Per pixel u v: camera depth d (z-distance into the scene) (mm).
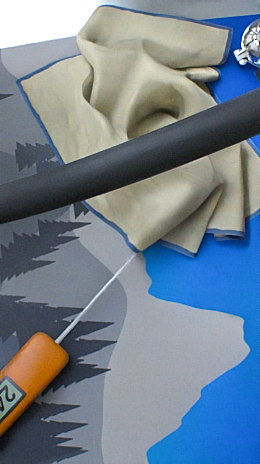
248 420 465
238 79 558
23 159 534
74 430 463
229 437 461
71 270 503
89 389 473
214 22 578
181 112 520
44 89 554
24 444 460
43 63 564
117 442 460
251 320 490
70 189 100
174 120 508
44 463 455
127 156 97
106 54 514
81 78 541
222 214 504
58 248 509
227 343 484
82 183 100
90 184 99
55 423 465
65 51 568
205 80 538
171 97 508
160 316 491
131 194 498
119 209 508
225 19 579
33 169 531
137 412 468
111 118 536
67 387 474
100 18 565
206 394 472
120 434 462
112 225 512
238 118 91
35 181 103
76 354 482
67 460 456
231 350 482
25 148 537
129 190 496
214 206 505
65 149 535
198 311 492
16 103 551
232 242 510
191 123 94
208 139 93
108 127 489
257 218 516
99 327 489
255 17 580
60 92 552
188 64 547
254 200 520
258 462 454
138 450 458
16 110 549
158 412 468
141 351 483
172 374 477
